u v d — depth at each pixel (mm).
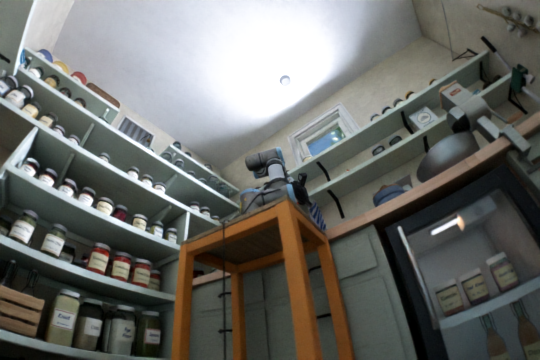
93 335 748
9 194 832
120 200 1373
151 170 1566
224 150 2466
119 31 1443
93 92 1363
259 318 805
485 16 656
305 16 1424
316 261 769
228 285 1008
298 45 1606
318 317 636
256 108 2071
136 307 1182
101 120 1243
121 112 1885
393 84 1471
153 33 1493
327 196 1403
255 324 802
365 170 1220
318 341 361
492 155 443
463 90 594
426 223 574
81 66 1614
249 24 1484
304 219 623
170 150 1792
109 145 1368
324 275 660
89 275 809
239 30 1519
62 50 1471
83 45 1477
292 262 467
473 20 761
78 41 1443
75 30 1369
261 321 792
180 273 690
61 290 734
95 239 1168
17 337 479
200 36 1544
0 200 785
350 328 564
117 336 787
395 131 1306
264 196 822
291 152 1980
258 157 993
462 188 522
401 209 635
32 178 784
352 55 1641
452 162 567
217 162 2604
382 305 535
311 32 1518
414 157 1139
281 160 967
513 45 583
